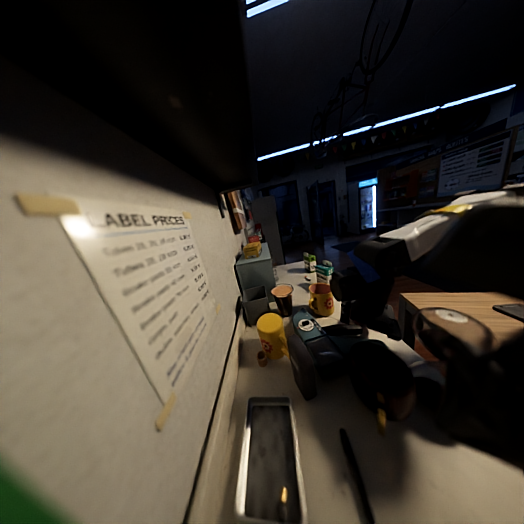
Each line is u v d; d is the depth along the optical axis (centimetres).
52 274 10.8
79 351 11.4
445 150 236.7
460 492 17.3
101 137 16.5
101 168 15.8
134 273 17.0
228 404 28.8
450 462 19.2
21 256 9.6
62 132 13.1
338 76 232.8
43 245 10.6
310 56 192.7
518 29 222.9
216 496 20.2
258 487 20.4
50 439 9.3
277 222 266.1
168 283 22.1
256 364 38.5
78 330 11.6
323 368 31.0
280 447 23.5
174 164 31.0
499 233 9.4
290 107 276.3
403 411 20.7
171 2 9.8
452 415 13.2
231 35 12.1
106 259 14.4
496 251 9.3
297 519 17.7
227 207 73.6
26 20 9.2
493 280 9.8
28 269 9.8
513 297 9.8
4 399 8.1
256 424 26.8
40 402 9.2
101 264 13.9
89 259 13.0
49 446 9.2
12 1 8.4
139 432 14.4
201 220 39.1
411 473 19.1
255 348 43.5
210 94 16.9
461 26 198.7
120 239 16.1
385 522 16.6
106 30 10.3
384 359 27.5
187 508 18.0
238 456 23.8
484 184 202.3
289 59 190.4
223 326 39.6
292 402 29.0
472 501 16.7
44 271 10.4
